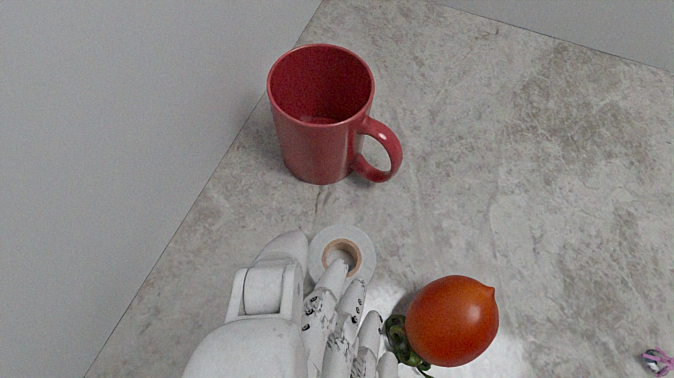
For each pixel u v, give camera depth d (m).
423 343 0.213
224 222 0.289
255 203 0.298
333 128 0.225
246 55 0.291
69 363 0.215
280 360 0.053
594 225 0.306
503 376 0.248
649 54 0.391
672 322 0.272
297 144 0.249
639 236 0.304
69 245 0.182
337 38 0.395
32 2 0.126
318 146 0.245
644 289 0.282
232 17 0.252
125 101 0.184
